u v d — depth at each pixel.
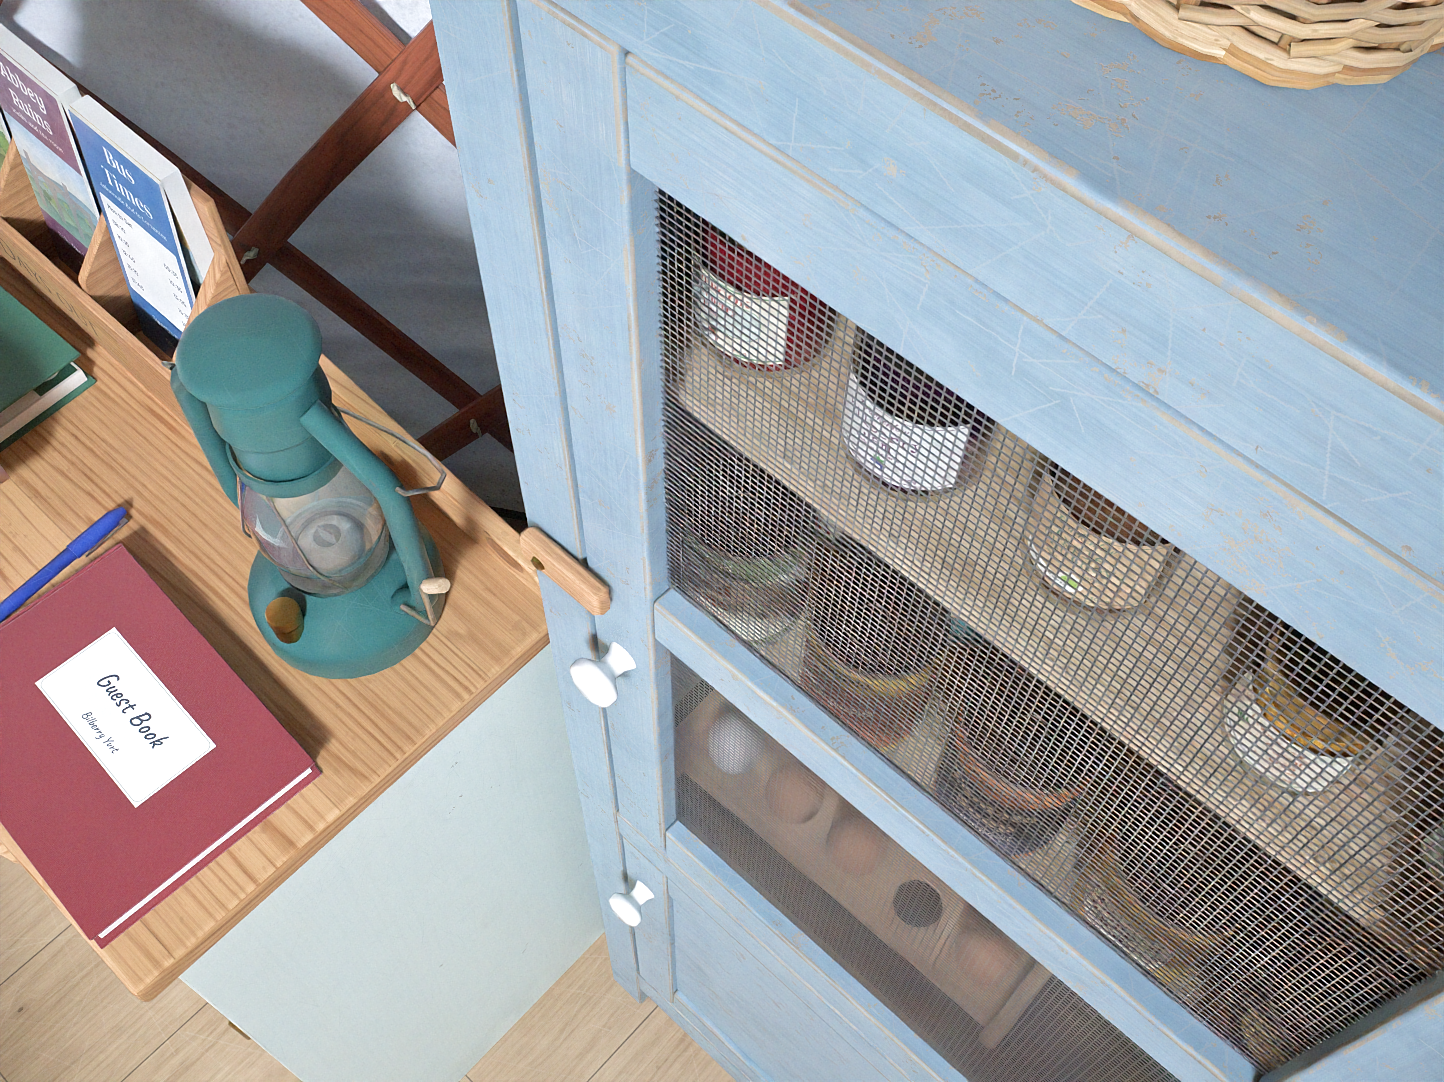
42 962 1.663
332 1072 1.262
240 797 0.906
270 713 0.936
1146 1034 0.663
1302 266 0.311
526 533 0.788
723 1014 1.385
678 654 0.778
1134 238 0.321
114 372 1.104
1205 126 0.333
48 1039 1.619
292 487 0.823
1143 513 0.415
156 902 0.889
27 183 1.086
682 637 0.756
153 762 0.916
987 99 0.337
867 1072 1.093
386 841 1.047
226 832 0.895
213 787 0.909
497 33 0.491
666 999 1.507
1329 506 0.359
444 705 0.964
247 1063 1.608
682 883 1.113
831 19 0.350
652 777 0.976
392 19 1.268
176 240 0.944
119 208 0.981
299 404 0.779
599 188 0.512
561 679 0.973
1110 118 0.334
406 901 1.149
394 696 0.967
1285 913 0.532
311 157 1.363
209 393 0.749
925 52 0.345
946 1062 0.973
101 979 1.654
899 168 0.391
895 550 0.562
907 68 0.342
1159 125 0.333
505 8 0.478
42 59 0.961
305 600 0.941
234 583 1.010
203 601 1.002
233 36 1.321
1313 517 0.367
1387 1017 0.507
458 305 1.605
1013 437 0.655
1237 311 0.314
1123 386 0.387
